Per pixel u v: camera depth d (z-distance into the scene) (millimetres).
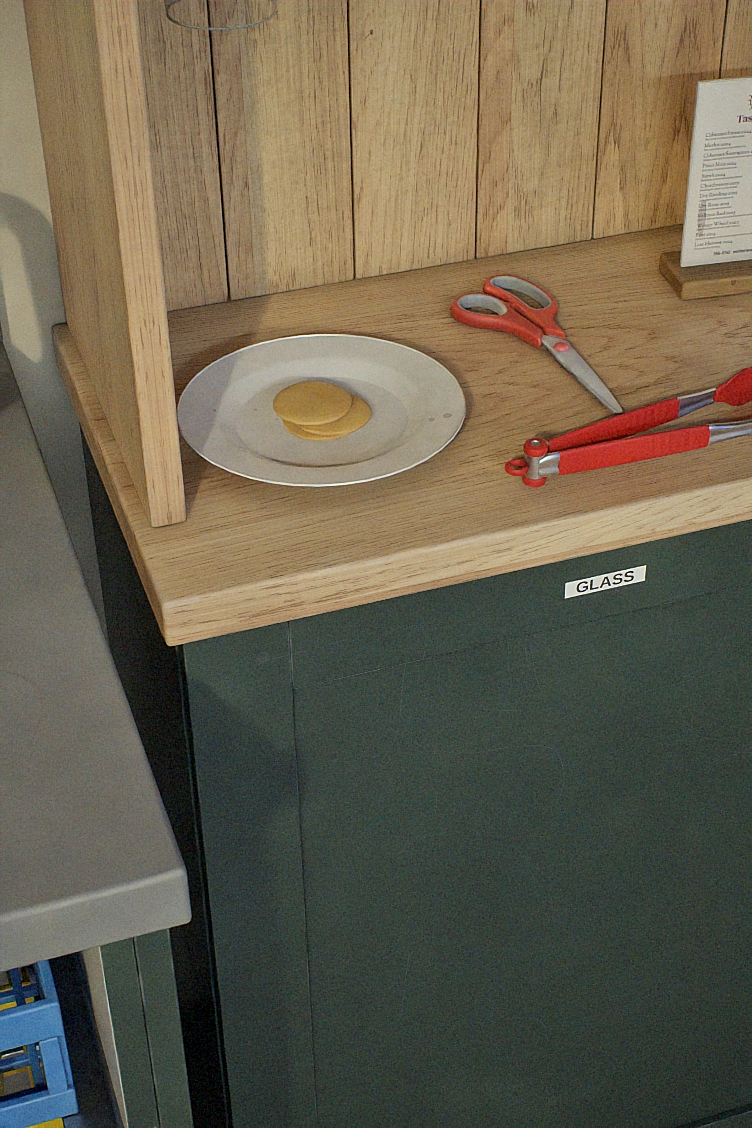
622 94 1398
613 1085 1578
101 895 890
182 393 1241
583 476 1184
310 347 1296
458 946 1398
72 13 1014
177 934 1506
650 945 1479
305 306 1381
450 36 1323
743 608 1286
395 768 1262
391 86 1330
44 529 1143
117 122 980
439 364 1269
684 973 1517
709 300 1379
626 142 1424
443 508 1156
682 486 1173
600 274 1417
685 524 1181
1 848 914
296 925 1310
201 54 1268
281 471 1164
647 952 1483
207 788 1203
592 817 1362
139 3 1233
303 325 1356
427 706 1238
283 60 1291
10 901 884
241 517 1151
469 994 1437
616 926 1449
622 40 1371
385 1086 1469
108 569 1436
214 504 1163
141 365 1071
